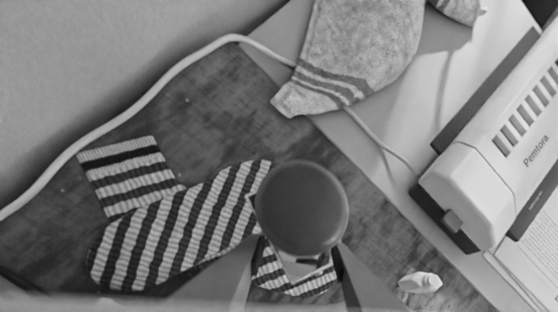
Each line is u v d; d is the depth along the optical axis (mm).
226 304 73
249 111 284
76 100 234
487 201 301
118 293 250
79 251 242
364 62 316
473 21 375
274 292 288
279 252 152
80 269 242
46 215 236
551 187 382
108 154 246
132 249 247
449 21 378
